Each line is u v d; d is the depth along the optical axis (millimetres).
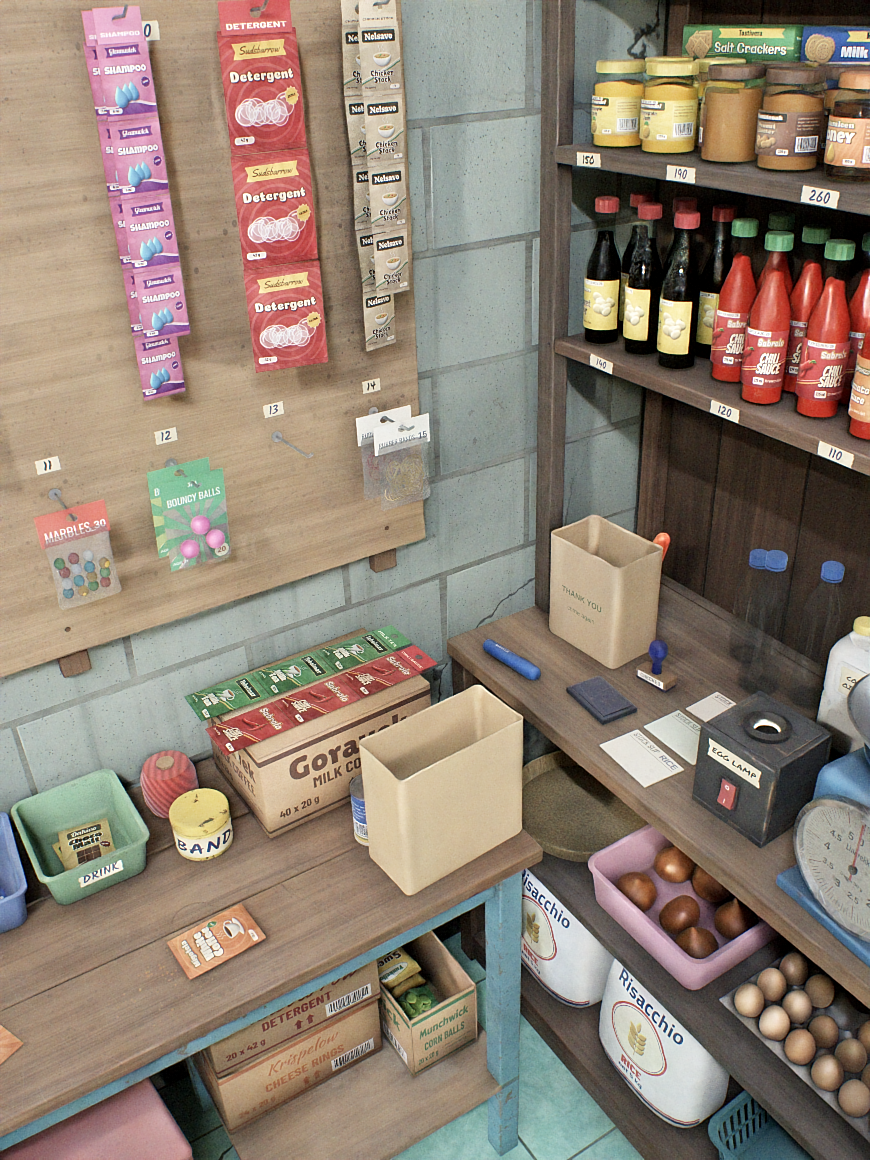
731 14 1414
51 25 1057
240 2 1078
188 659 1524
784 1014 1400
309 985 1282
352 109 1242
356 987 1574
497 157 1457
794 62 1218
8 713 1395
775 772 1224
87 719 1468
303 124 1171
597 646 1652
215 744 1510
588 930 1636
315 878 1352
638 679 1616
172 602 1429
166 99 1152
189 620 1495
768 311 1214
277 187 1181
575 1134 1772
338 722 1404
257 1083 1553
